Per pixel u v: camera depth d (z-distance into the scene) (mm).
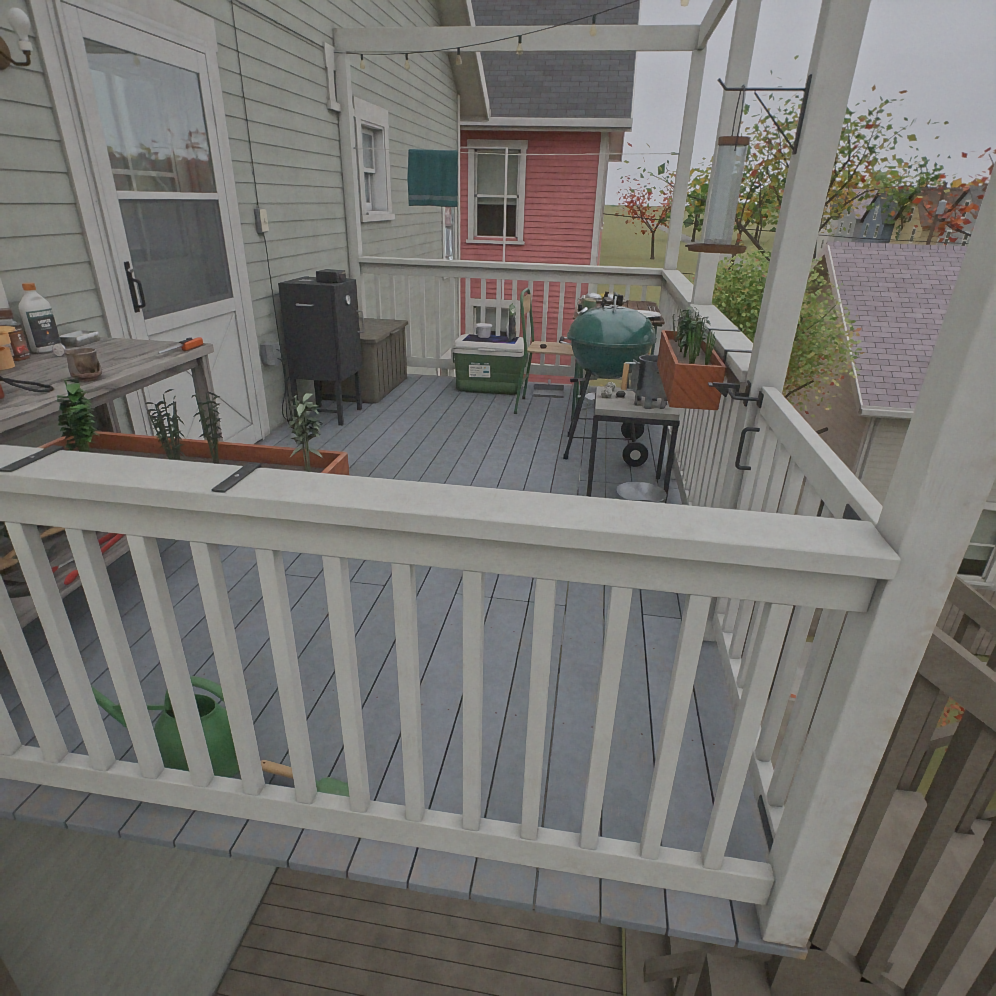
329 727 1826
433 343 7941
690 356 2338
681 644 1068
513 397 4931
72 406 1273
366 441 3957
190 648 2126
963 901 1305
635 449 3640
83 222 2456
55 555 2075
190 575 2529
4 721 1479
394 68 5709
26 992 2528
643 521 979
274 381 4064
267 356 3884
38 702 1417
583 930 4390
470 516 980
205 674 2013
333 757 1729
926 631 954
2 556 2061
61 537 2182
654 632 2268
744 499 1926
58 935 2676
